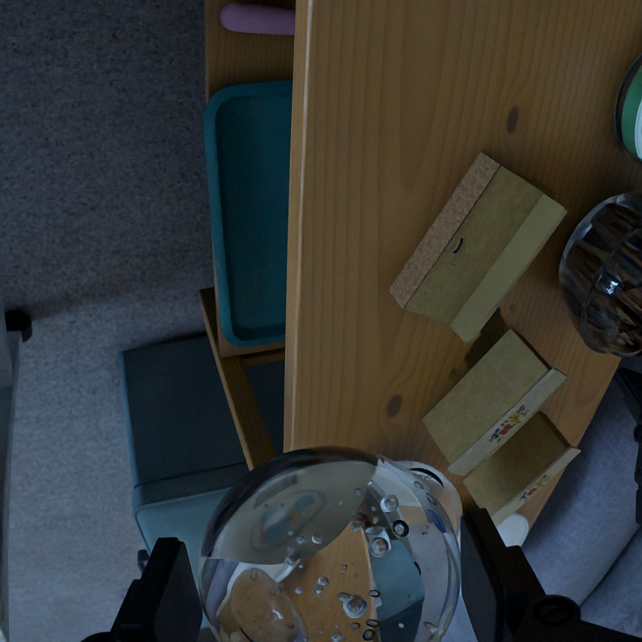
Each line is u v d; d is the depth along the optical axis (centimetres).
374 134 25.3
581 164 30.4
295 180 26.4
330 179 26.0
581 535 57.1
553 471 42.0
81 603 155.0
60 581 144.7
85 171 83.6
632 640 9.8
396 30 22.6
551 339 39.2
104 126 80.6
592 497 54.2
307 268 28.5
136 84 78.6
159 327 105.5
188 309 105.3
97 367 106.0
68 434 113.5
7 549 59.0
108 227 90.5
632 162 31.6
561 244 33.7
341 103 23.9
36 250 88.2
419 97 24.9
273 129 68.9
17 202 82.4
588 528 56.0
